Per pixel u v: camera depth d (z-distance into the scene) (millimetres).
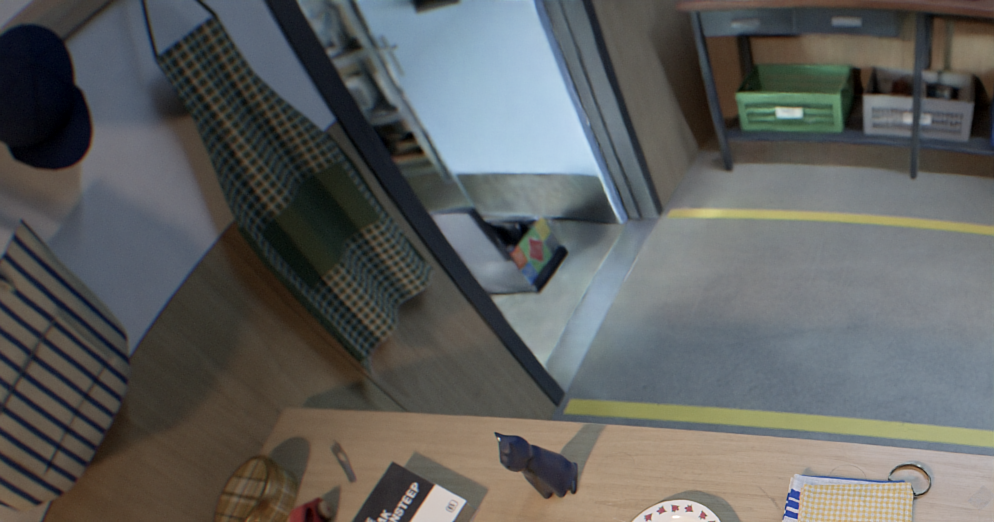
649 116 2109
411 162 2521
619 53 1758
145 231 412
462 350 1341
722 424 1850
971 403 1951
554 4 1416
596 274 2187
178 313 519
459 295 1291
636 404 1871
